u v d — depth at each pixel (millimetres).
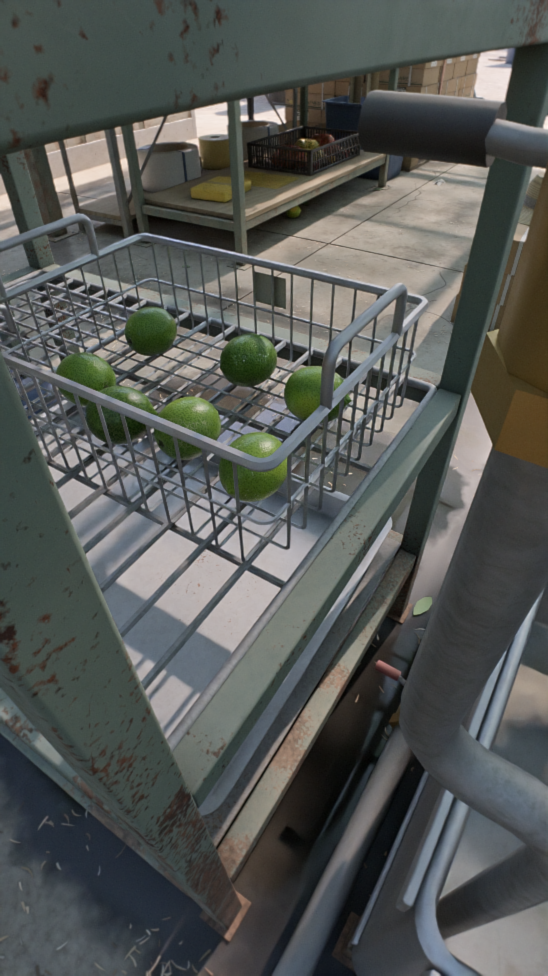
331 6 151
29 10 84
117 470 478
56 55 91
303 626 411
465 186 3223
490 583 141
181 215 2295
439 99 126
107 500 951
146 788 245
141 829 261
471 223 2691
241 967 634
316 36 151
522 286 97
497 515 127
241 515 407
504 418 102
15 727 355
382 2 173
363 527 485
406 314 1927
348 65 171
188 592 805
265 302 667
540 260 88
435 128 127
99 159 3739
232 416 612
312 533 888
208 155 3043
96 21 95
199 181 2601
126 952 645
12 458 113
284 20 137
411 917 304
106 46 99
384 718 863
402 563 852
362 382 715
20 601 131
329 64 162
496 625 151
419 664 192
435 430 589
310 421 389
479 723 372
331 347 375
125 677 190
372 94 133
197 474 999
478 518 135
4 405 106
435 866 310
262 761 628
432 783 545
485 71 8873
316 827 749
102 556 857
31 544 127
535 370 96
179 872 352
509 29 296
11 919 669
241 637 748
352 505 506
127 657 186
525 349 96
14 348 604
